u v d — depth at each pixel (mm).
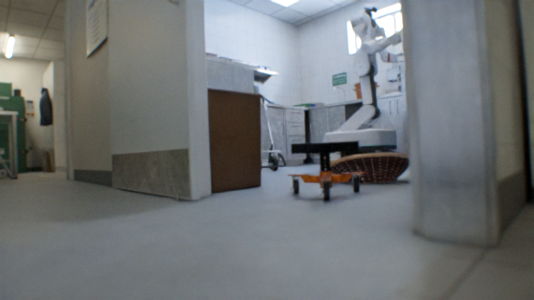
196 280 500
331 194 1447
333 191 1551
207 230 843
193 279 505
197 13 1548
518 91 940
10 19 4818
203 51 1568
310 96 5766
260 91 5227
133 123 1839
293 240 714
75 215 1129
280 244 687
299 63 5930
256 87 2318
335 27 5322
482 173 585
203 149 1553
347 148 1342
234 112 1780
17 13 4645
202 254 635
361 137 2760
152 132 1644
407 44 718
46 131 6653
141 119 1749
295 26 5893
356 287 449
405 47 722
